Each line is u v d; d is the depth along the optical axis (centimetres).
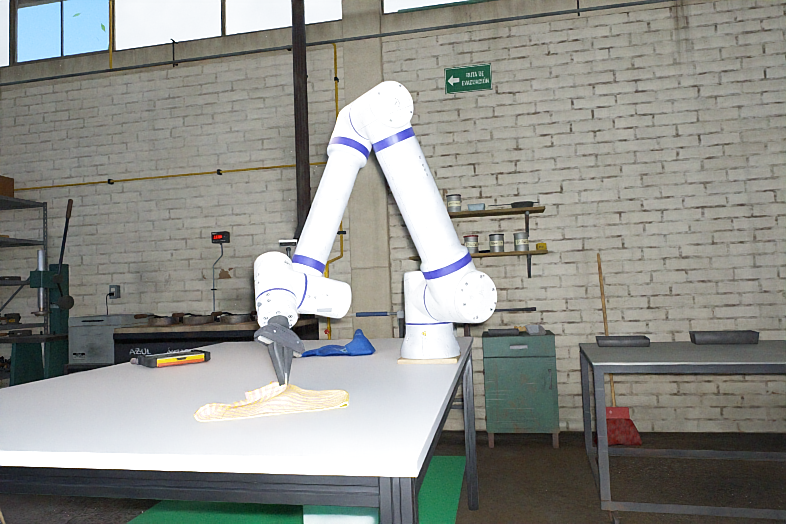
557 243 389.9
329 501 80.1
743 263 366.5
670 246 376.1
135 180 456.7
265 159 435.6
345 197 162.0
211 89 446.7
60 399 135.5
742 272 366.5
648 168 380.6
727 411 364.3
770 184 365.5
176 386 148.9
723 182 371.5
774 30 369.6
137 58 460.6
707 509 221.5
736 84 372.2
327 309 141.6
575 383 383.9
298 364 185.2
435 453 344.8
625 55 386.8
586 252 385.9
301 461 80.1
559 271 388.7
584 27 393.5
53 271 425.7
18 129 480.8
